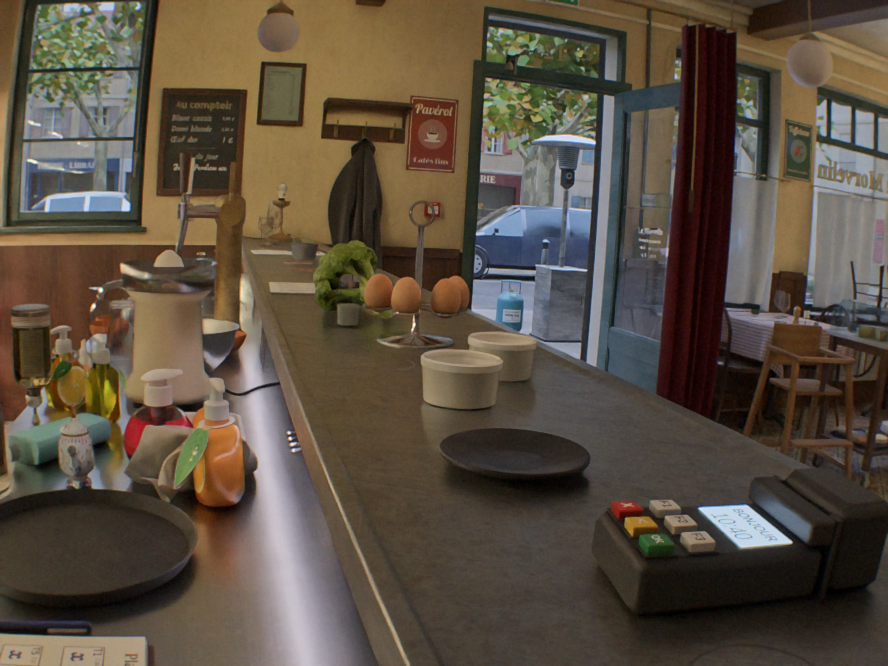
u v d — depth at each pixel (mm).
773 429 4976
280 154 4242
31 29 3727
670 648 336
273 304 1466
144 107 4051
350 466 580
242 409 1452
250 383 1666
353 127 4318
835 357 3698
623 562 378
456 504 517
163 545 829
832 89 5393
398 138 4405
